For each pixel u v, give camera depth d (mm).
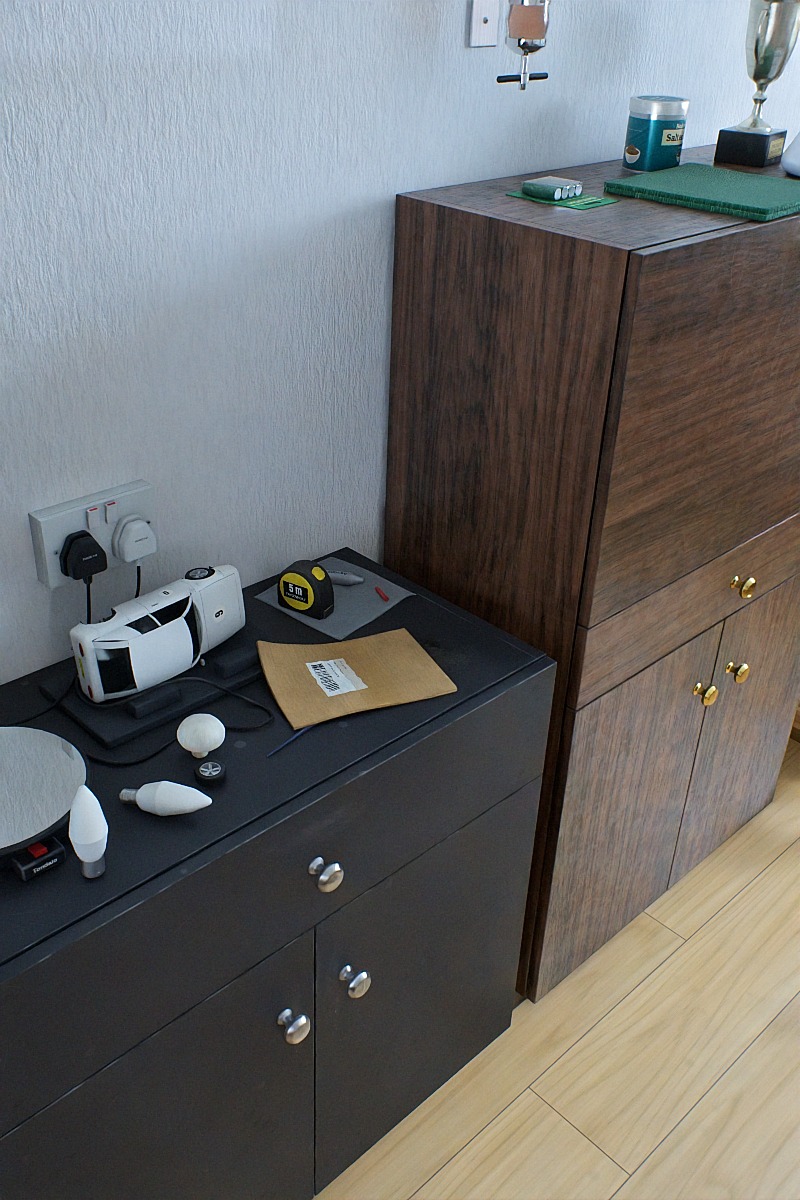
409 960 1433
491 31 1442
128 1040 1095
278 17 1227
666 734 1739
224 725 1259
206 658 1353
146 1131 1176
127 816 1125
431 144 1453
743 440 1526
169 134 1190
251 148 1266
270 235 1331
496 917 1562
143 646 1238
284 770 1195
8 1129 1025
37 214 1124
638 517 1407
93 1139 1118
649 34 1671
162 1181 1233
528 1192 1601
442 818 1352
